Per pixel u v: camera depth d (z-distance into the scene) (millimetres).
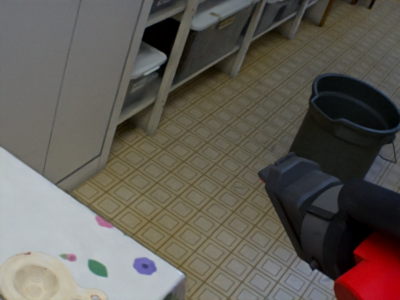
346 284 493
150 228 1887
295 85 2788
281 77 2804
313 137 2188
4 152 832
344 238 551
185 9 1942
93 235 772
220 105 2490
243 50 2587
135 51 1768
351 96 2348
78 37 1479
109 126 1887
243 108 2523
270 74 2794
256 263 1907
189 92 2495
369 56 3262
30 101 1450
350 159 2161
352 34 3410
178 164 2147
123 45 1693
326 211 585
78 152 1807
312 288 1896
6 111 1386
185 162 2165
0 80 1305
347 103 2354
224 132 2363
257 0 2346
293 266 1943
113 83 1764
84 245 756
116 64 1718
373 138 2101
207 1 2196
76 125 1710
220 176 2165
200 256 1862
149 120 2183
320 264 589
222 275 1831
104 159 1985
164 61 2006
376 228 505
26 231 744
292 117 2582
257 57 2877
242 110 2510
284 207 665
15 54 1302
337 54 3158
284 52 2996
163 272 761
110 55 1662
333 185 635
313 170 670
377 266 494
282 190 662
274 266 1920
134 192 1982
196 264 1834
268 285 1854
